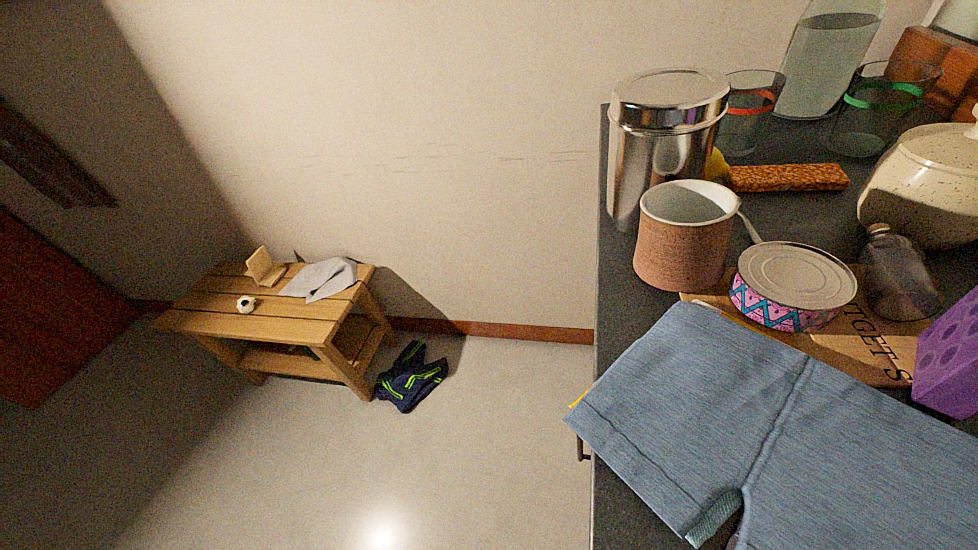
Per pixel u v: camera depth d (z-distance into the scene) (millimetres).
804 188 418
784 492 216
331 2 705
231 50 818
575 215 956
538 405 1238
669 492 226
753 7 585
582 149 819
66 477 1353
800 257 308
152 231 1430
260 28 770
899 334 279
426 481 1124
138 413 1511
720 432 245
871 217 345
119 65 907
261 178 1093
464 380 1357
